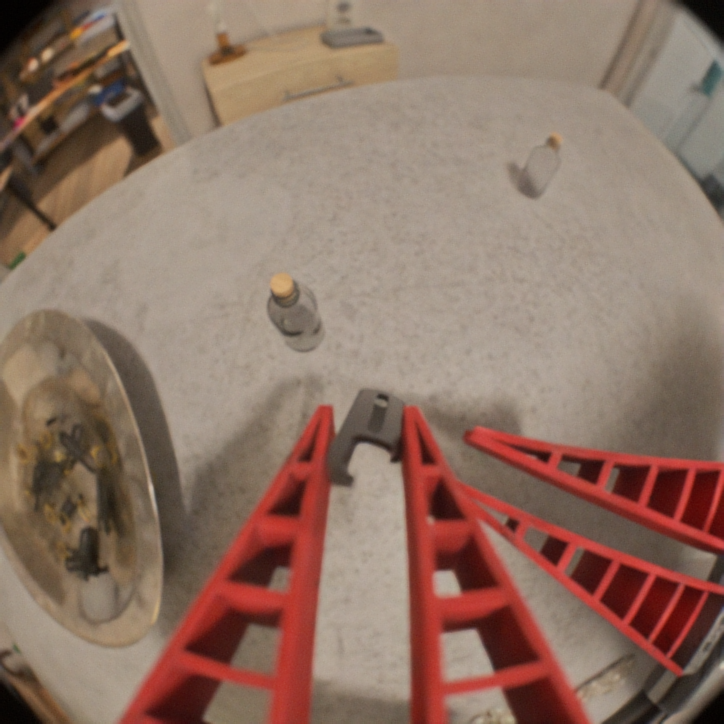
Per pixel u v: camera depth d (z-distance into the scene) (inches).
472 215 13.93
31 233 57.27
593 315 12.72
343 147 15.12
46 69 52.62
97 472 9.02
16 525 7.73
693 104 41.40
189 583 9.74
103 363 8.31
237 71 19.05
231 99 19.87
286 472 2.74
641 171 16.28
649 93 34.73
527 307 12.73
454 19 25.22
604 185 15.23
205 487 10.81
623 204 14.89
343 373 11.96
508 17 24.64
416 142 15.31
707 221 15.75
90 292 12.97
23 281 13.47
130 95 44.26
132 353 12.12
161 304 12.70
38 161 64.32
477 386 11.87
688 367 12.14
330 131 15.54
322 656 9.11
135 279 13.08
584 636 8.87
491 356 12.17
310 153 15.00
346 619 9.61
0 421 8.43
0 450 8.28
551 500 10.72
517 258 13.36
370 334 12.35
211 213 13.97
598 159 16.01
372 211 13.87
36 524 8.51
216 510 10.60
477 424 11.51
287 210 13.90
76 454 9.16
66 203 59.03
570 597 9.54
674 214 15.28
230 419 11.49
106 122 70.75
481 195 14.30
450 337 12.35
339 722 7.99
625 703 6.54
